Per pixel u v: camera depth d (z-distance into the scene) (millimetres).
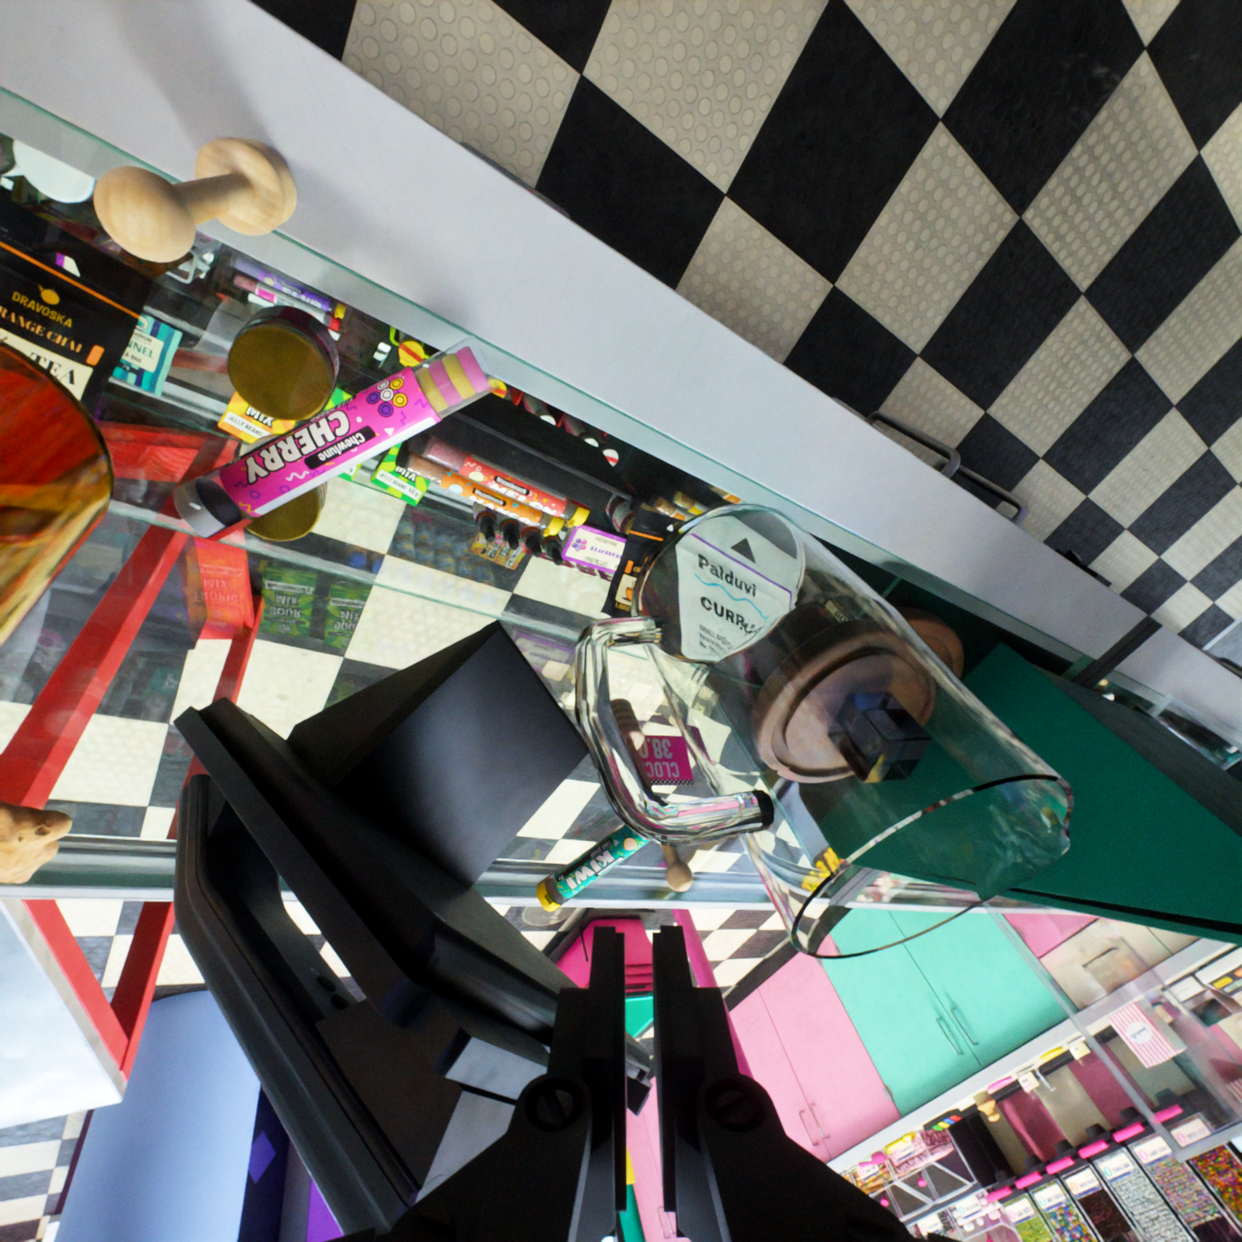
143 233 89
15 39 144
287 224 178
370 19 811
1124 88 1137
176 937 1841
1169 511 1964
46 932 461
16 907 420
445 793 287
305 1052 157
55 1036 507
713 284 1140
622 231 1045
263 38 155
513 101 903
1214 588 2340
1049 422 1586
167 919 720
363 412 199
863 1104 2718
